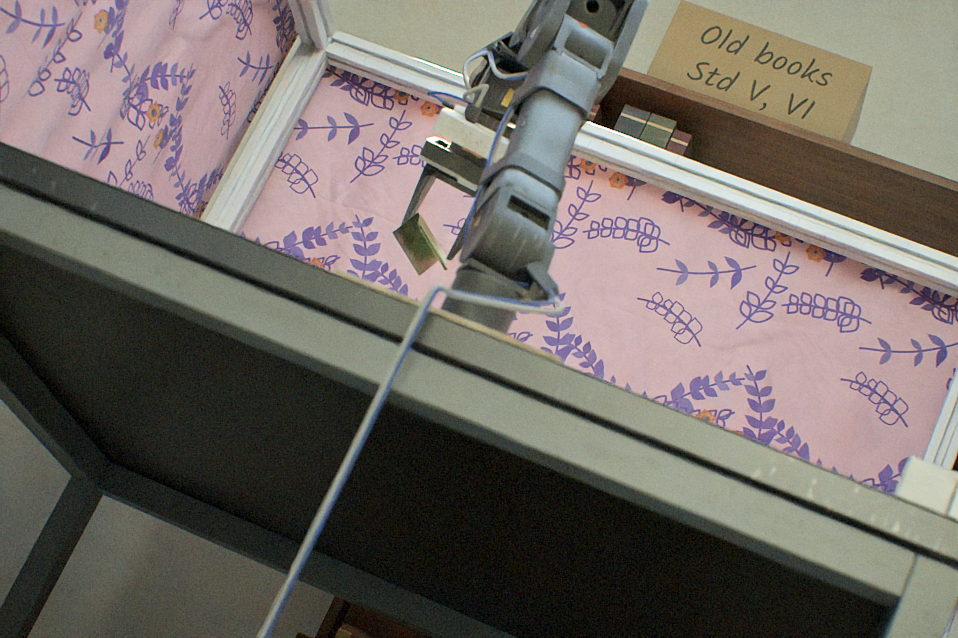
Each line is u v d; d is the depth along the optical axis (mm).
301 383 1758
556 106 1747
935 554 1411
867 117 3400
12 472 3291
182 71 2483
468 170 2057
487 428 1477
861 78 3134
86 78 2259
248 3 2626
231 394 1918
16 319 2032
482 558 2107
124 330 1868
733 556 1655
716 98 3136
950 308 2650
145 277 1542
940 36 3448
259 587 3172
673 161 2693
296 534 2465
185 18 2461
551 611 2206
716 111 3100
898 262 2614
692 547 1687
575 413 1476
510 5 3556
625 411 1463
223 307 1528
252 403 1914
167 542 3217
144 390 2076
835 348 2640
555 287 1628
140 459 2462
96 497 2574
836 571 1418
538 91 1755
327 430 1880
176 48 2462
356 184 2783
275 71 2822
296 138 2810
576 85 1771
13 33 2037
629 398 1467
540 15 1842
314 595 3158
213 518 2532
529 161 1687
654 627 2047
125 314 1809
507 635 2449
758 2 3510
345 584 2487
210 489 2440
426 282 2705
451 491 1887
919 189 3043
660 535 1697
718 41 3175
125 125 2413
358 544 2345
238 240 1538
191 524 2531
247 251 1534
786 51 3161
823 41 3466
